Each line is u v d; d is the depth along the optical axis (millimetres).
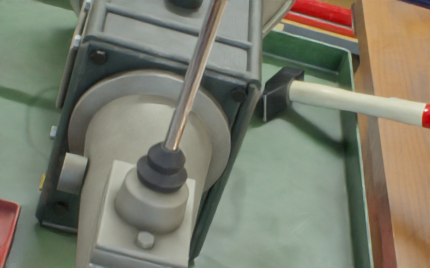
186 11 1049
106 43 964
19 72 1275
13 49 1309
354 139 1306
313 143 1331
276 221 1191
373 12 1705
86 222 872
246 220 1178
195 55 749
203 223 1068
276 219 1194
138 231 807
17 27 1348
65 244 1070
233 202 1196
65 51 1337
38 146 1178
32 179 1133
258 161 1269
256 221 1182
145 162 802
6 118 1200
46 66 1300
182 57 973
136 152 910
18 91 1245
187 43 1003
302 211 1218
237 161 1258
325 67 1473
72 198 1057
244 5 1091
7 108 1215
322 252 1172
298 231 1188
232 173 1237
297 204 1226
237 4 1088
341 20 3017
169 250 801
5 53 1297
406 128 1462
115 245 788
